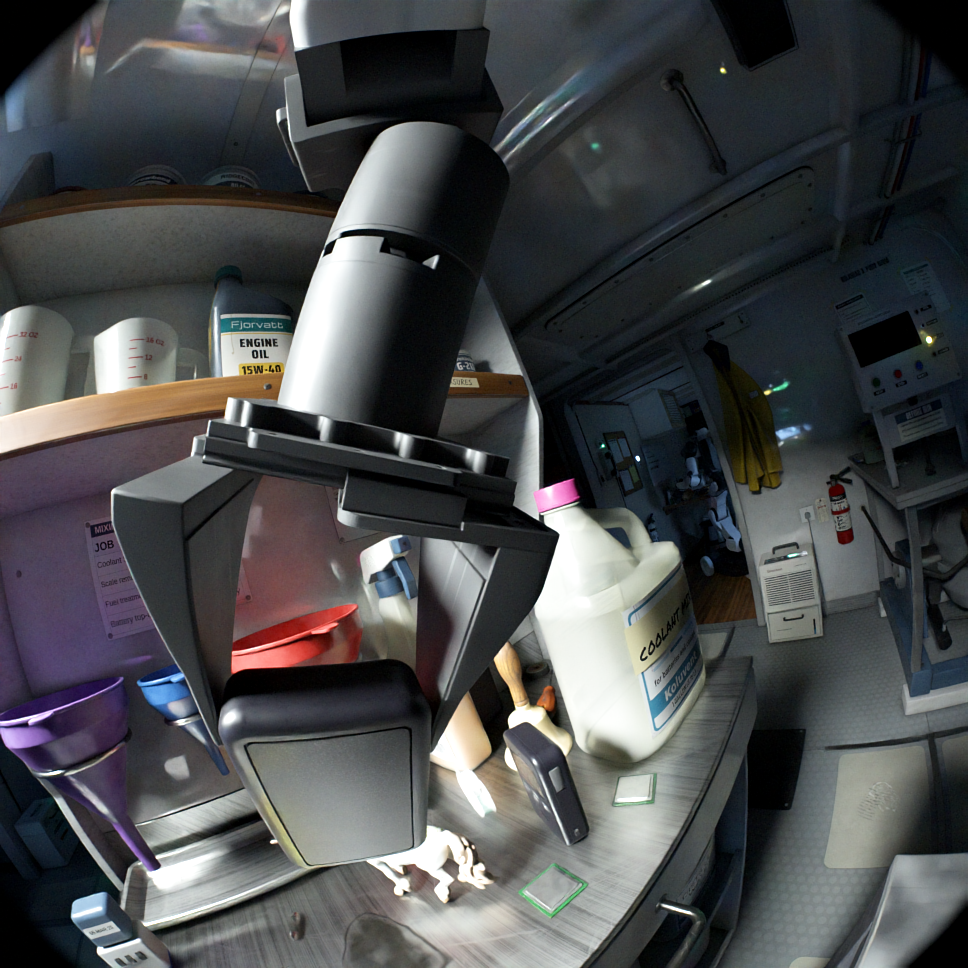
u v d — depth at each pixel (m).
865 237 0.891
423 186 0.080
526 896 0.157
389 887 0.182
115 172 0.221
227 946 0.084
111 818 0.115
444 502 0.085
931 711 0.489
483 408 0.524
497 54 0.309
